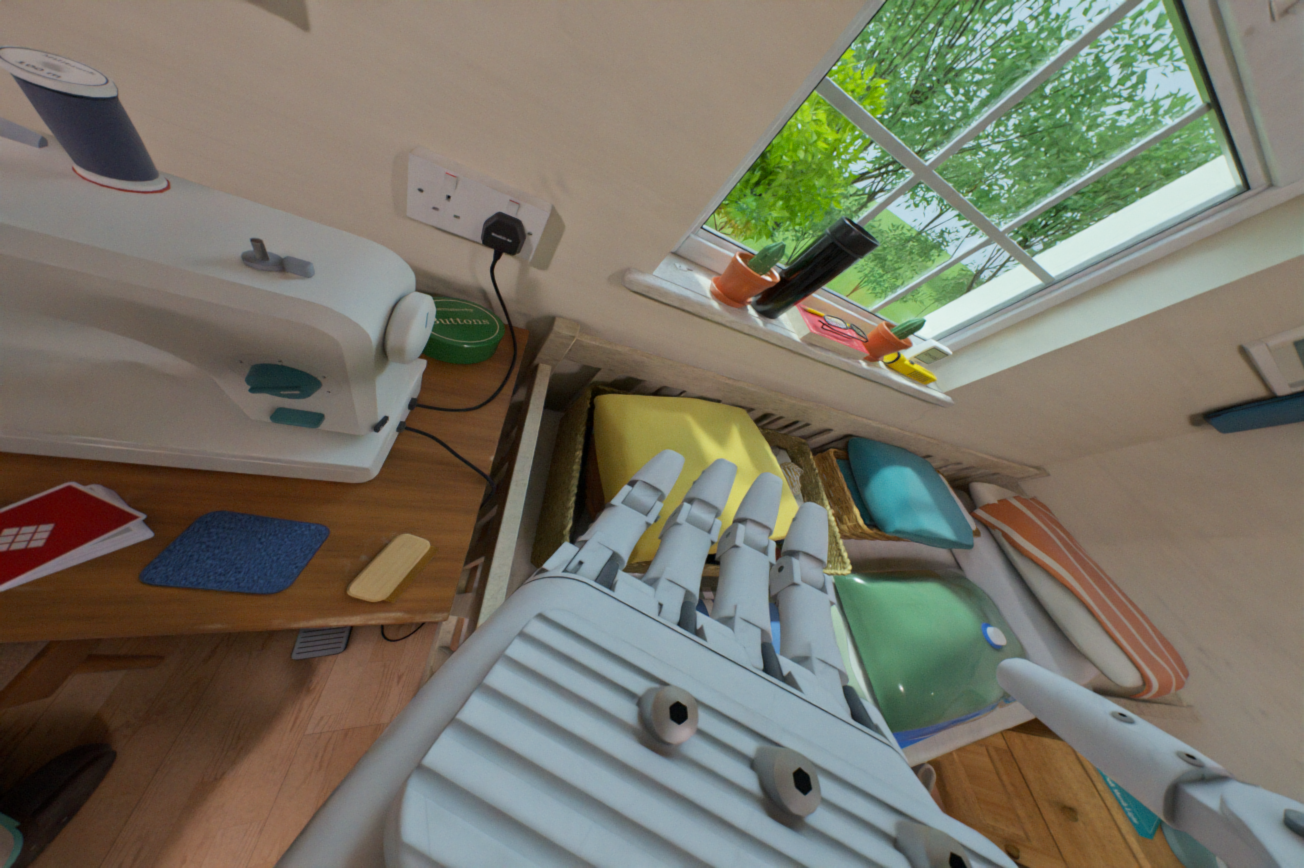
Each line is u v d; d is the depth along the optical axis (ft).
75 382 0.927
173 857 1.895
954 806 3.961
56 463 0.986
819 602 0.335
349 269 0.769
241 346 0.745
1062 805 3.296
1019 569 3.590
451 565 1.268
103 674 2.114
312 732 2.337
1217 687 3.479
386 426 1.217
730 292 2.004
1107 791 3.154
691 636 0.215
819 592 0.348
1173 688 2.959
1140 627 3.253
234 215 0.715
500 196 1.397
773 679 0.212
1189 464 4.006
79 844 1.806
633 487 0.380
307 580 1.078
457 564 1.278
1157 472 4.168
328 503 1.211
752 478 2.100
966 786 3.829
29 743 1.896
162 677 2.200
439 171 1.310
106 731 2.014
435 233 1.629
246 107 1.203
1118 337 2.448
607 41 1.083
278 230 0.742
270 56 1.093
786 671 0.243
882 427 3.335
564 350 2.136
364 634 2.712
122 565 0.936
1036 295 2.586
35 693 1.424
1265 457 3.647
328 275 0.734
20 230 0.539
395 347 0.855
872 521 3.049
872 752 0.187
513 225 1.445
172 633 0.911
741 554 0.355
